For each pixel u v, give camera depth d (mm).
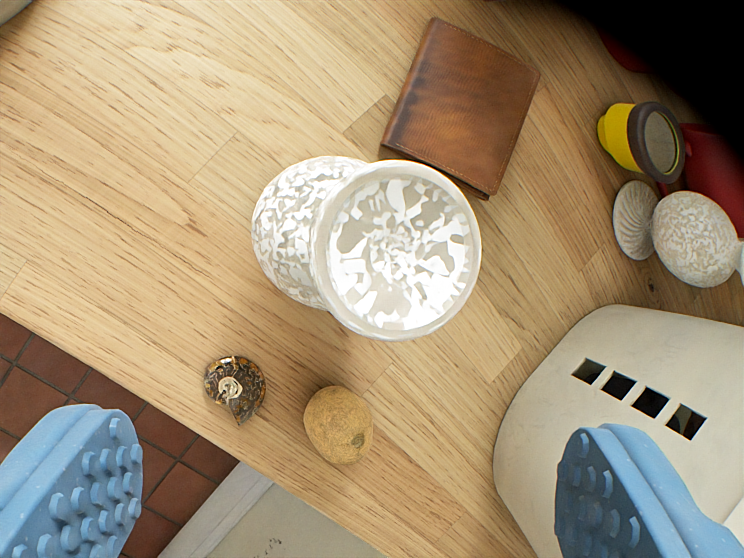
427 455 404
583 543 56
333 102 236
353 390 355
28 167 220
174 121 226
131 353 301
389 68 226
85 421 64
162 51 198
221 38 200
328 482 394
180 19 187
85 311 279
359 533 432
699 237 241
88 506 62
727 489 204
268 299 303
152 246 267
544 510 338
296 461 376
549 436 340
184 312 295
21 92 192
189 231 267
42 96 197
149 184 245
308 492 394
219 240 275
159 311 291
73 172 230
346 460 327
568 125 260
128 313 287
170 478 1401
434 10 200
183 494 1439
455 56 212
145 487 1396
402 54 220
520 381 385
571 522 61
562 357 359
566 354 357
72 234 251
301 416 356
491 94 224
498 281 329
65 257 257
